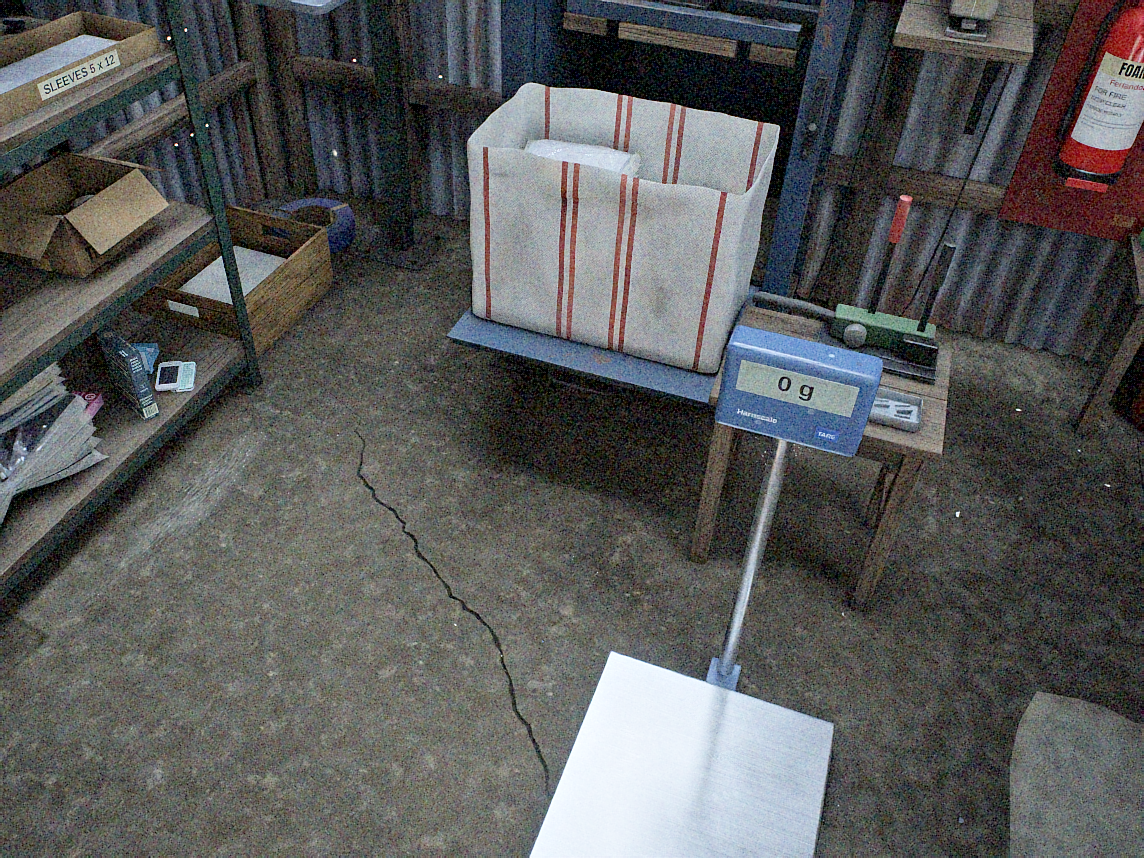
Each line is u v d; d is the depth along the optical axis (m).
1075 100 2.263
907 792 1.788
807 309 1.994
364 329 2.812
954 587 2.166
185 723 1.832
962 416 2.625
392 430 2.484
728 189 2.119
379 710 1.870
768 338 1.399
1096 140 2.250
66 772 1.750
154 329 2.536
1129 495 2.417
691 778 1.704
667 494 2.350
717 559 2.198
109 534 2.179
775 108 2.495
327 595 2.074
